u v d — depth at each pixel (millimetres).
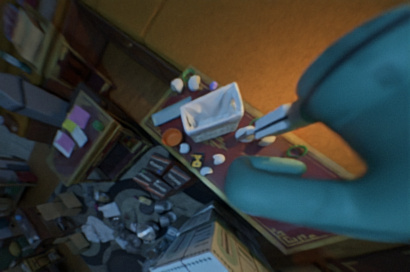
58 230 2582
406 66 75
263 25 543
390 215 75
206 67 657
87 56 1340
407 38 71
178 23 674
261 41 554
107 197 1727
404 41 72
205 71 662
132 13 763
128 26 792
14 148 2757
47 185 2446
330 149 527
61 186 2233
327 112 114
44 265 2353
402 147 68
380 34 79
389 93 85
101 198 1693
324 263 947
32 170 2591
